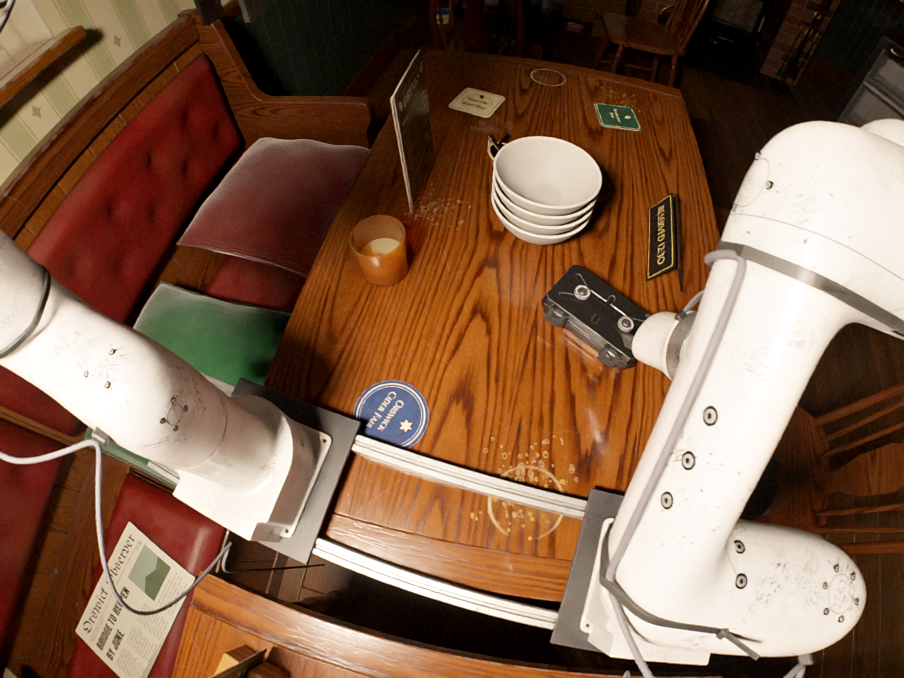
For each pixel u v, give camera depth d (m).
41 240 0.572
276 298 0.937
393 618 0.994
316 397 0.532
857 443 0.651
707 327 0.159
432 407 0.527
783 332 0.122
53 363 0.218
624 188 0.712
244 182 0.950
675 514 0.154
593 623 0.355
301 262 0.882
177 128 0.846
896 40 1.164
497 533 0.453
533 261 0.632
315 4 1.397
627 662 0.798
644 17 2.442
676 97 0.883
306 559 0.412
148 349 0.240
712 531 0.143
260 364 0.755
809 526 0.678
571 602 0.390
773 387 0.126
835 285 0.111
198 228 0.923
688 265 0.632
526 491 0.457
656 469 0.156
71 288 0.653
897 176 0.099
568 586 0.399
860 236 0.105
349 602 0.805
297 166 0.967
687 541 0.148
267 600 0.409
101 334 0.233
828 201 0.110
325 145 1.028
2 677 0.460
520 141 0.591
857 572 0.156
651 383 0.538
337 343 0.569
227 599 0.405
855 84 1.390
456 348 0.565
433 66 0.919
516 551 0.443
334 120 1.045
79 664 0.522
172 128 0.829
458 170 0.729
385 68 2.253
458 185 0.710
